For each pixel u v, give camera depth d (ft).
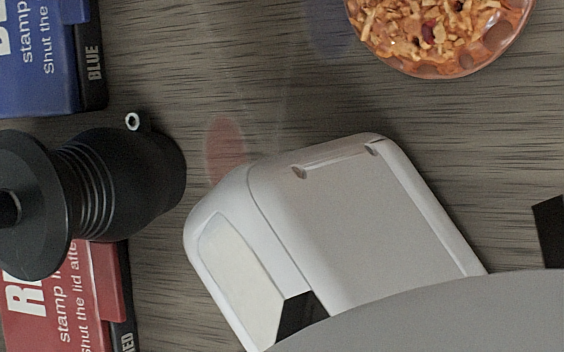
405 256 0.704
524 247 0.788
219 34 0.950
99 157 0.900
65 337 1.097
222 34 0.948
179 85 0.997
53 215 0.811
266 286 0.625
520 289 0.236
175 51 0.992
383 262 0.676
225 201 0.638
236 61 0.943
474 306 0.233
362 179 0.731
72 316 1.081
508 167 0.784
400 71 0.831
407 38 0.789
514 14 0.734
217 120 0.973
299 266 0.616
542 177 0.766
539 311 0.223
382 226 0.708
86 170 0.883
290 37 0.897
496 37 0.743
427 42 0.777
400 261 0.694
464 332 0.223
